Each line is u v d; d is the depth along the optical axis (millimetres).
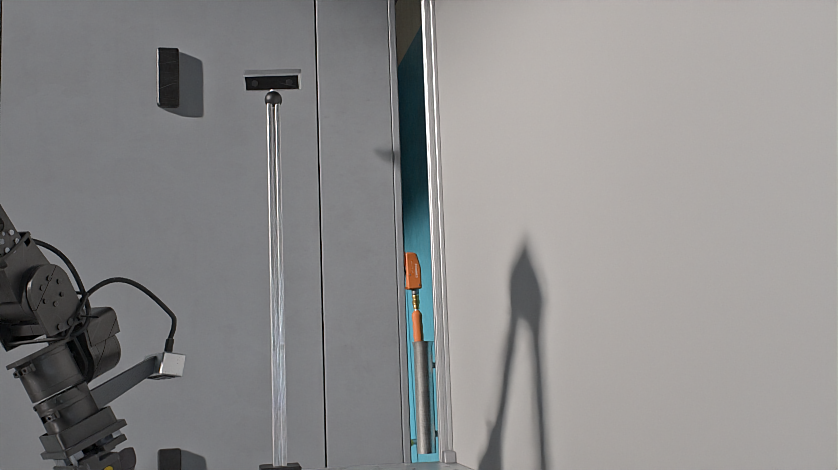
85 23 1572
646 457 821
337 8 1655
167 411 1515
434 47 1593
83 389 1022
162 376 1050
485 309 1317
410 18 3689
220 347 1543
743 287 666
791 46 607
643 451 827
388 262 1612
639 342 832
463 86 1423
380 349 1590
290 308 1572
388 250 1615
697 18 726
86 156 1544
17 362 994
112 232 1536
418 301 3149
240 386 1541
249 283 1565
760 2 641
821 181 578
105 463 980
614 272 883
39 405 1005
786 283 615
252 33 1622
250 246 1573
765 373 640
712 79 704
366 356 1584
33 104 1540
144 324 1526
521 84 1149
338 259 1597
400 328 1601
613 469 891
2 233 965
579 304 971
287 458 1539
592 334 938
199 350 1536
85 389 1025
